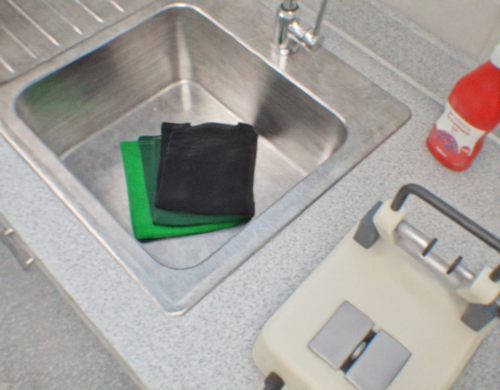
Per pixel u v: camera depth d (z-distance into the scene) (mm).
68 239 731
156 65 1061
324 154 949
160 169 981
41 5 982
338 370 581
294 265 726
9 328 1565
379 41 918
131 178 979
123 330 669
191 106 1101
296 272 721
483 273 469
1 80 882
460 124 754
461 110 738
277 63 923
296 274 719
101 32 943
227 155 1001
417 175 814
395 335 604
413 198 792
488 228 771
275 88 950
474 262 741
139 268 711
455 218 451
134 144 1037
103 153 1029
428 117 877
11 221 742
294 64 923
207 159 995
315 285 632
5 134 815
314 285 632
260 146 1055
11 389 1477
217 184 964
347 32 961
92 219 745
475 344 605
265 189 1003
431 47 846
